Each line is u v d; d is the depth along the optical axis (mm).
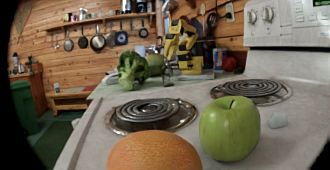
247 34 569
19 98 1180
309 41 299
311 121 164
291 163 103
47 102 2393
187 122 257
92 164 138
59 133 1543
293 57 383
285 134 163
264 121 219
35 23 2184
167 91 481
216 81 541
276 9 416
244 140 128
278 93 374
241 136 127
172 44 611
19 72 1746
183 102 363
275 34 429
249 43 559
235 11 788
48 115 2083
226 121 134
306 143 122
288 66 398
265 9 442
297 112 211
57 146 1221
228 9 835
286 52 413
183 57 666
